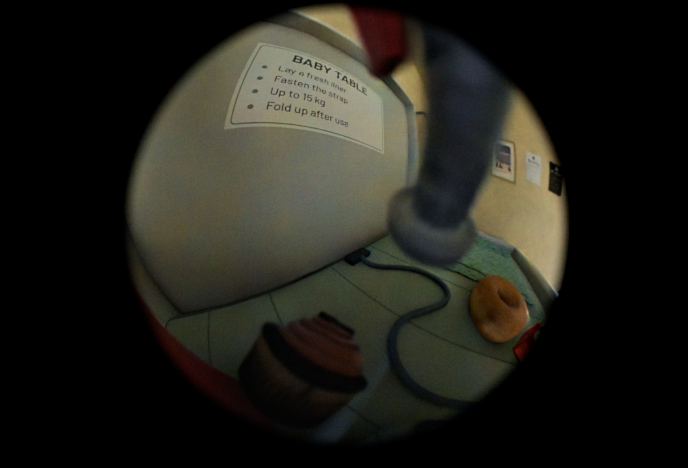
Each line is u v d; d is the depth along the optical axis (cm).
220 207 9.1
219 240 9.7
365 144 22.2
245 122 7.4
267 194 13.4
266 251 15.2
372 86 16.7
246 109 6.5
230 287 11.3
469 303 6.6
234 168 9.1
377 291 12.3
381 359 5.0
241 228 11.9
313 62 6.7
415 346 5.4
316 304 10.5
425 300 10.1
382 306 10.3
